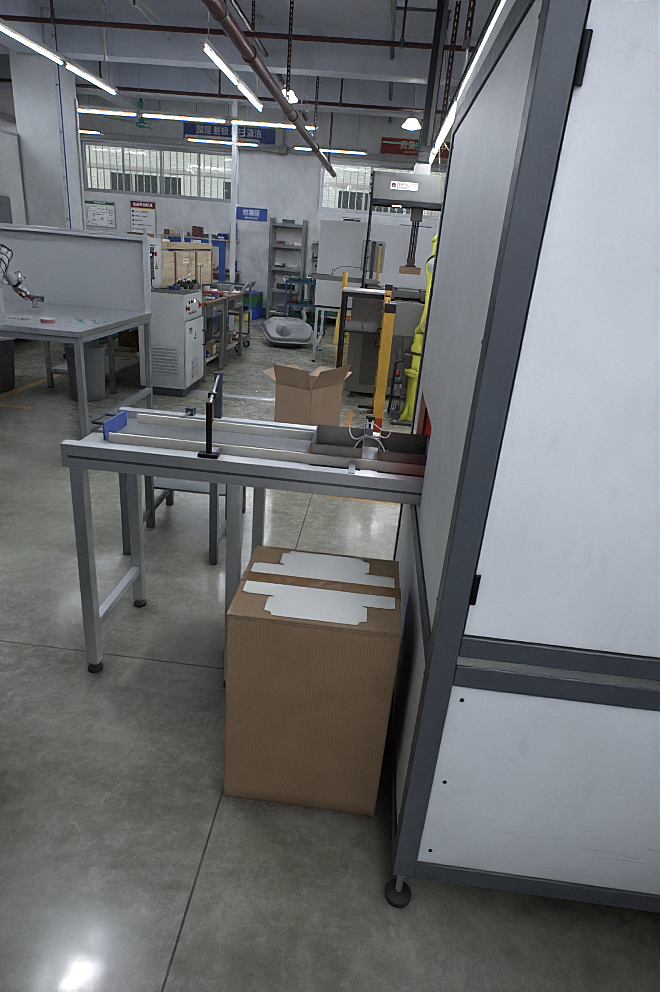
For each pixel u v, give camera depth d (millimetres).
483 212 1135
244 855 1501
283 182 11032
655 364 913
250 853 1508
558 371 930
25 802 1589
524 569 1063
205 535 3078
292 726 1539
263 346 8633
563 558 1048
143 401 5369
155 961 1268
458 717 1200
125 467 1768
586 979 1302
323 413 4060
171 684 2047
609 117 800
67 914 1340
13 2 6517
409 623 1654
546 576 1064
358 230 7179
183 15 6875
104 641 2230
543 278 882
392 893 1424
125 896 1386
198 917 1357
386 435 2002
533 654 1121
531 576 1067
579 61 776
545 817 1279
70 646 2188
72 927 1316
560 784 1241
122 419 2004
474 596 1084
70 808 1583
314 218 11213
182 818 1582
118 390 5659
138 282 4680
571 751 1206
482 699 1178
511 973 1301
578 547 1038
